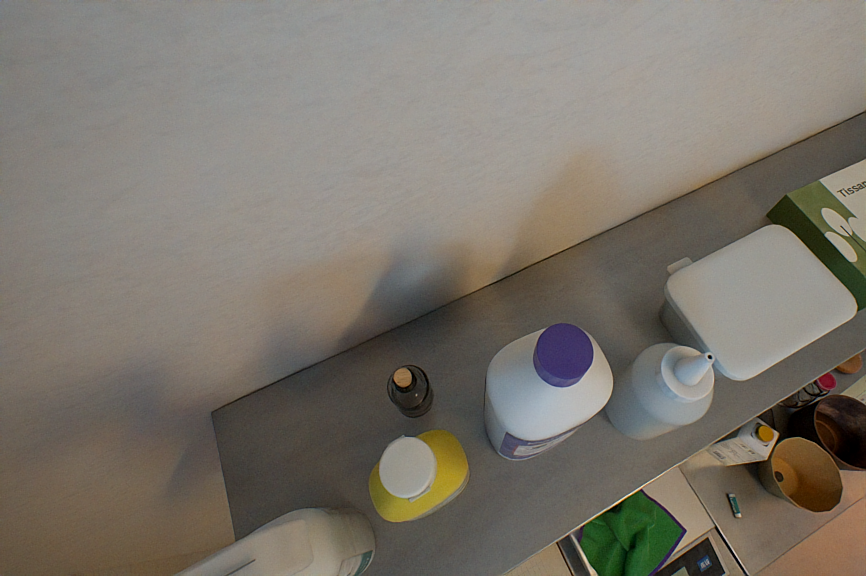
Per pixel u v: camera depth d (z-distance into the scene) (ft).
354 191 1.063
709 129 1.686
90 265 0.884
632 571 3.247
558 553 3.624
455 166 1.164
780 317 1.561
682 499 3.542
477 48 0.898
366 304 1.533
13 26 0.557
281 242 1.086
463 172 1.200
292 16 0.689
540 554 3.619
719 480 3.901
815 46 1.552
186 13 0.623
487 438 1.595
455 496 1.313
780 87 1.682
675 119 1.504
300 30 0.711
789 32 1.399
